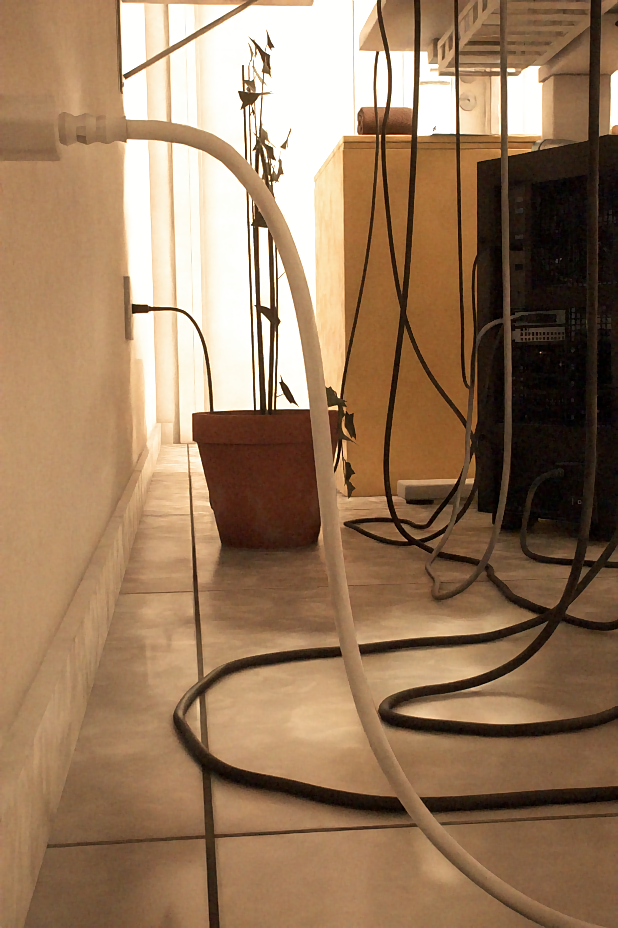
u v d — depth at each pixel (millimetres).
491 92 3411
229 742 682
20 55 610
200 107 3369
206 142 414
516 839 538
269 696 774
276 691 786
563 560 1253
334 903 477
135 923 464
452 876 501
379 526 1573
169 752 666
